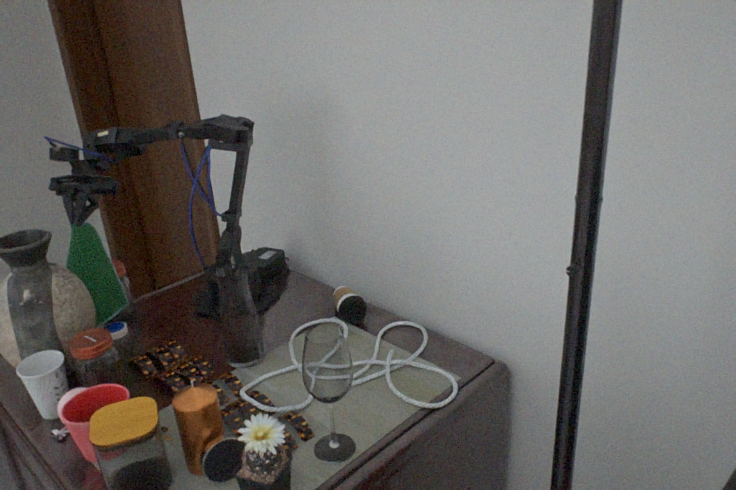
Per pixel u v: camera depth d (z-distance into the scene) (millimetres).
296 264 1734
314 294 1551
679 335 1003
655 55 889
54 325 1177
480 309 1295
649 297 1018
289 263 1758
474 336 1333
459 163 1206
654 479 1129
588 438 1205
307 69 1430
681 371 1022
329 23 1331
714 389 992
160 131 1380
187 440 982
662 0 859
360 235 1493
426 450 1096
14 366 1215
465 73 1128
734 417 984
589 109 753
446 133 1205
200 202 2282
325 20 1336
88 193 1353
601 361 1126
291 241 1713
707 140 878
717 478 1039
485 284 1262
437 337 1340
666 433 1080
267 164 1672
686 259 955
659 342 1032
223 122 1353
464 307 1326
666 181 937
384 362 1246
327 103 1420
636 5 885
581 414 1198
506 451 1381
